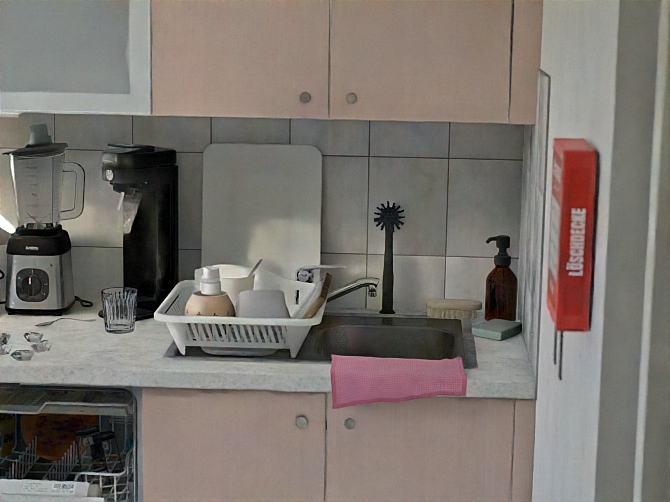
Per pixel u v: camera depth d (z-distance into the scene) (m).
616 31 2.007
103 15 3.291
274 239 3.707
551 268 2.281
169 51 3.296
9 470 3.469
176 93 3.312
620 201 2.036
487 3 3.235
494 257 3.627
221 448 3.195
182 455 3.203
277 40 3.277
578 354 2.362
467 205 3.682
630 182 2.030
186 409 3.184
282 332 3.253
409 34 3.257
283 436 3.182
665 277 1.900
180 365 3.188
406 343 3.587
